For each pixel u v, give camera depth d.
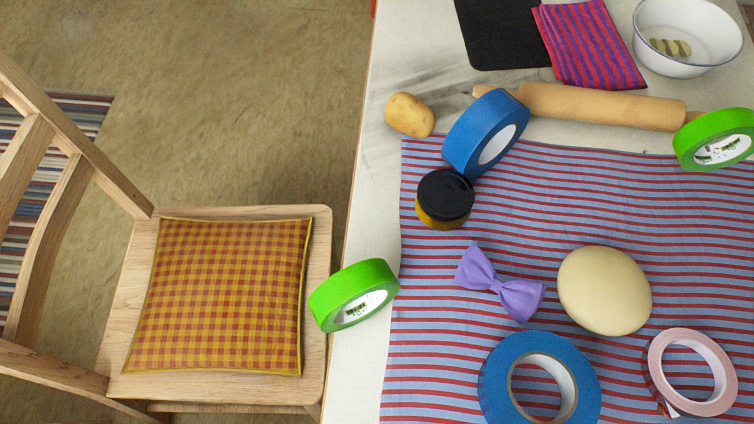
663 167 0.815
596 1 0.984
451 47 0.952
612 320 0.652
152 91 1.896
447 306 0.695
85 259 1.548
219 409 1.141
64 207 0.857
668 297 0.704
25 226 1.598
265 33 2.059
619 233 0.755
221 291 0.975
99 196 1.662
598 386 0.597
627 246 0.744
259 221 1.081
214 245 1.030
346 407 0.629
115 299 1.014
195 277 0.990
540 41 0.956
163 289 0.987
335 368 0.653
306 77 1.938
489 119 0.692
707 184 0.800
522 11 0.999
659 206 0.779
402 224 0.759
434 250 0.738
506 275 0.719
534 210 0.774
